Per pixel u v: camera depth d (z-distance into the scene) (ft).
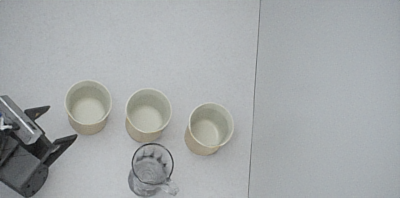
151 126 4.692
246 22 5.045
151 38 4.901
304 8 3.863
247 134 4.809
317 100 3.406
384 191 2.473
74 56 4.779
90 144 4.626
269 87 4.471
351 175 2.817
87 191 4.536
